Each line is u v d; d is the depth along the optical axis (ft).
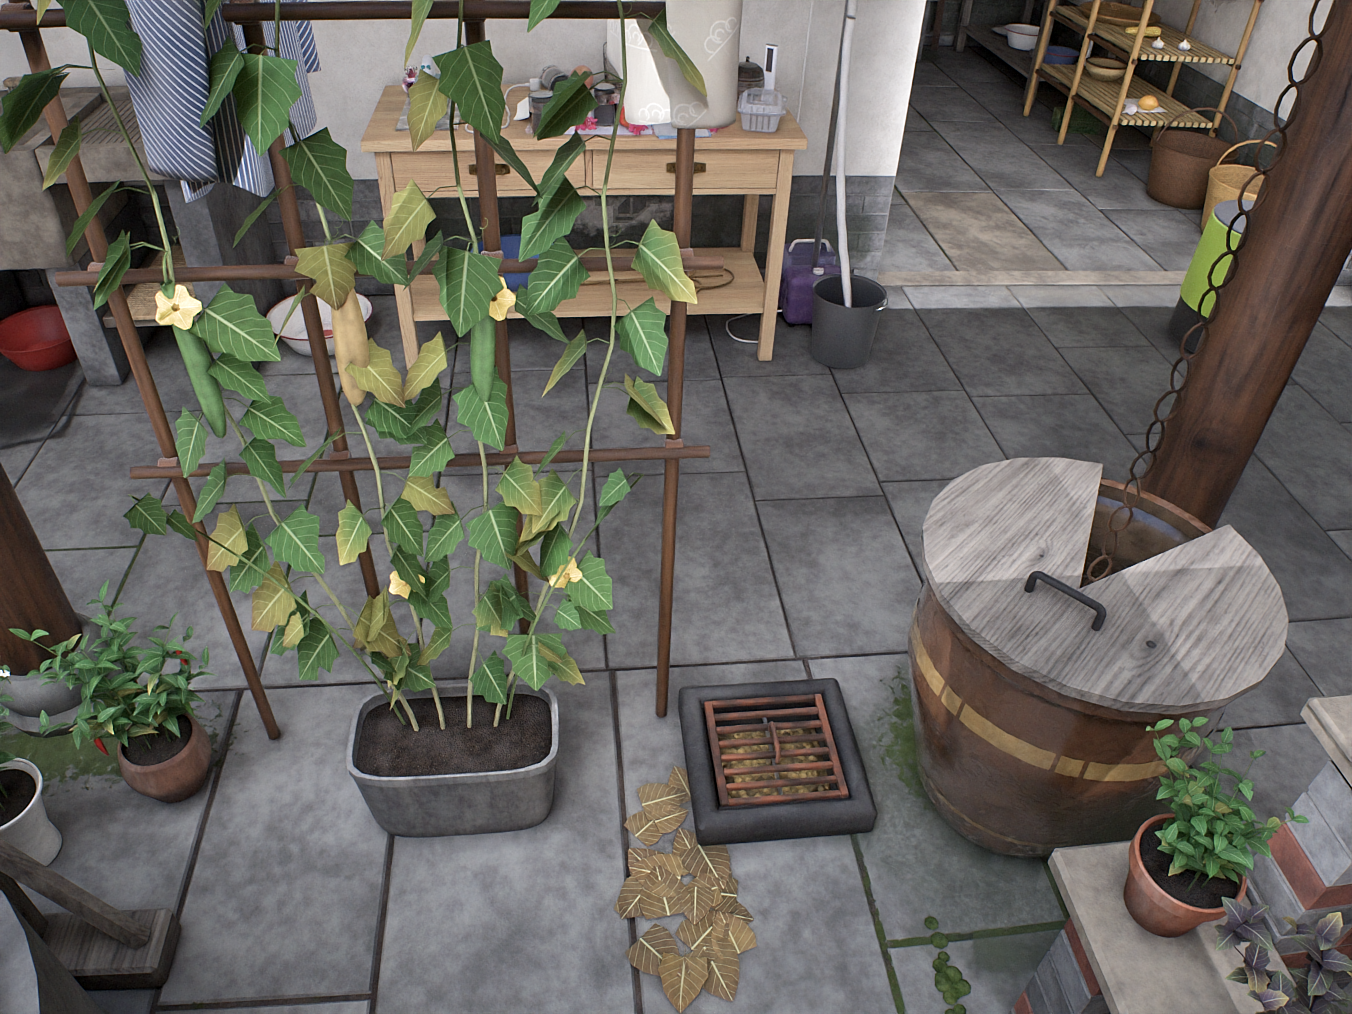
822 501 9.071
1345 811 3.869
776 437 9.841
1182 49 15.238
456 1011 5.377
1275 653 4.837
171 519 4.196
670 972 5.584
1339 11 4.811
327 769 6.593
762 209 11.738
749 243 11.652
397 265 4.343
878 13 10.414
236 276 4.452
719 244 11.969
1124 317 12.205
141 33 3.571
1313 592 8.331
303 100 4.947
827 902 5.981
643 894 5.960
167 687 5.855
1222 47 15.757
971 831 6.079
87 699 5.688
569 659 6.010
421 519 8.662
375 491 8.943
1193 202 15.107
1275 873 4.295
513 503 5.051
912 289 12.540
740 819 6.151
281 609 5.356
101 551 8.178
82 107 9.328
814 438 9.853
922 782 6.426
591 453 5.350
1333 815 3.937
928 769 6.132
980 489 5.808
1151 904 4.164
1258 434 6.240
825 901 5.985
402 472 9.178
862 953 5.730
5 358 10.533
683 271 4.568
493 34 10.141
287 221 4.397
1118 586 5.189
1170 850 4.076
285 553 5.058
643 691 7.239
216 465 5.141
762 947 5.742
